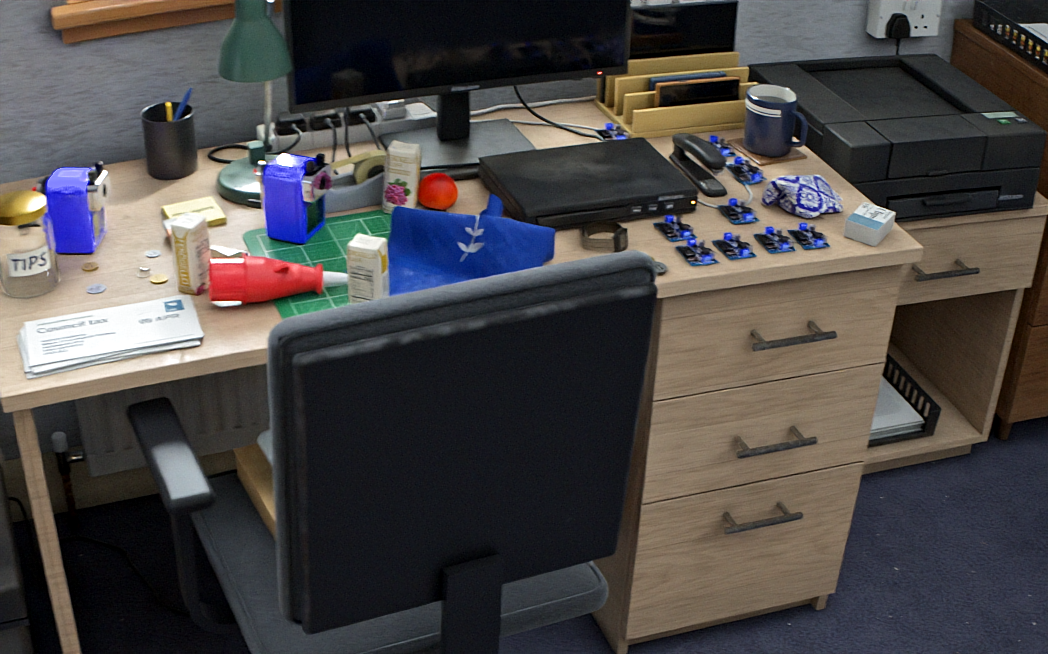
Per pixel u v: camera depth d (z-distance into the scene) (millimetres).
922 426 2804
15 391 1821
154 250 2065
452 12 2082
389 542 1664
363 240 1843
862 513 2725
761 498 2293
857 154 2241
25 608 2203
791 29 2534
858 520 2710
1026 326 2638
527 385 1562
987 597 2536
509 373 1542
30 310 1965
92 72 2298
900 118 2318
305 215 2016
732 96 2285
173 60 2320
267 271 1901
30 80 2280
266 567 1968
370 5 2046
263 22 1956
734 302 2028
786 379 2147
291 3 2017
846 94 2436
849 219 2014
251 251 2045
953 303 2776
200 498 1762
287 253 2035
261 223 2112
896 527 2690
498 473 1642
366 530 1639
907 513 2719
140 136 2394
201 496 1762
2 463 2541
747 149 2235
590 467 1684
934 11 2525
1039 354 2668
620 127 2308
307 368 1452
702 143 2140
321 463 1547
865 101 2414
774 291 2032
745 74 2324
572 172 2107
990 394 2723
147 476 2834
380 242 1837
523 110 2378
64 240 2056
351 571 1677
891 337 3035
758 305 2042
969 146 2277
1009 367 2720
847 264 1998
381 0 2045
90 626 2596
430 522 1663
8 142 2341
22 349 1888
